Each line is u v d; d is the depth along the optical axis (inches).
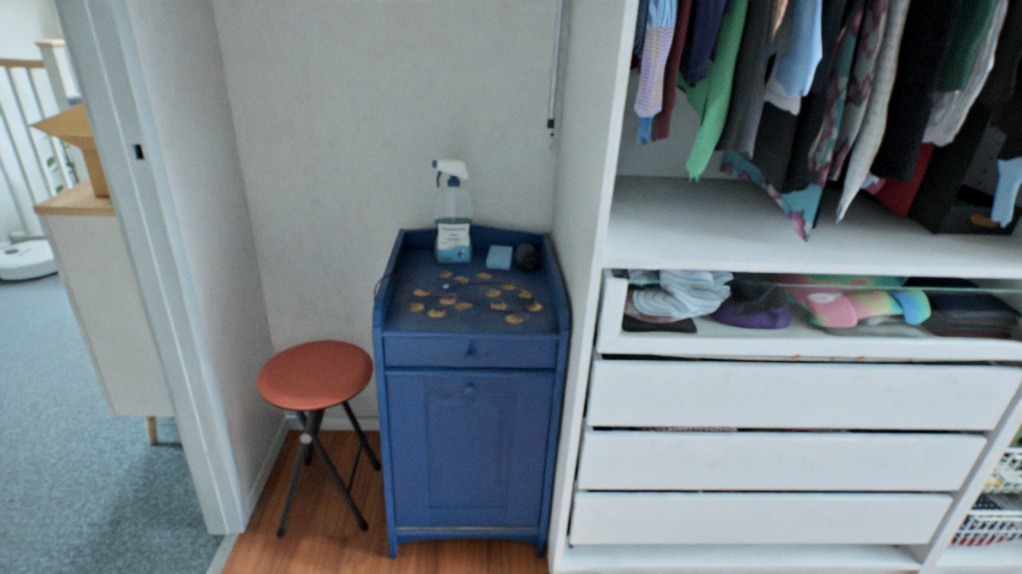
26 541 59.69
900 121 38.17
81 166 114.04
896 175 39.07
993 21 36.82
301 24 53.96
